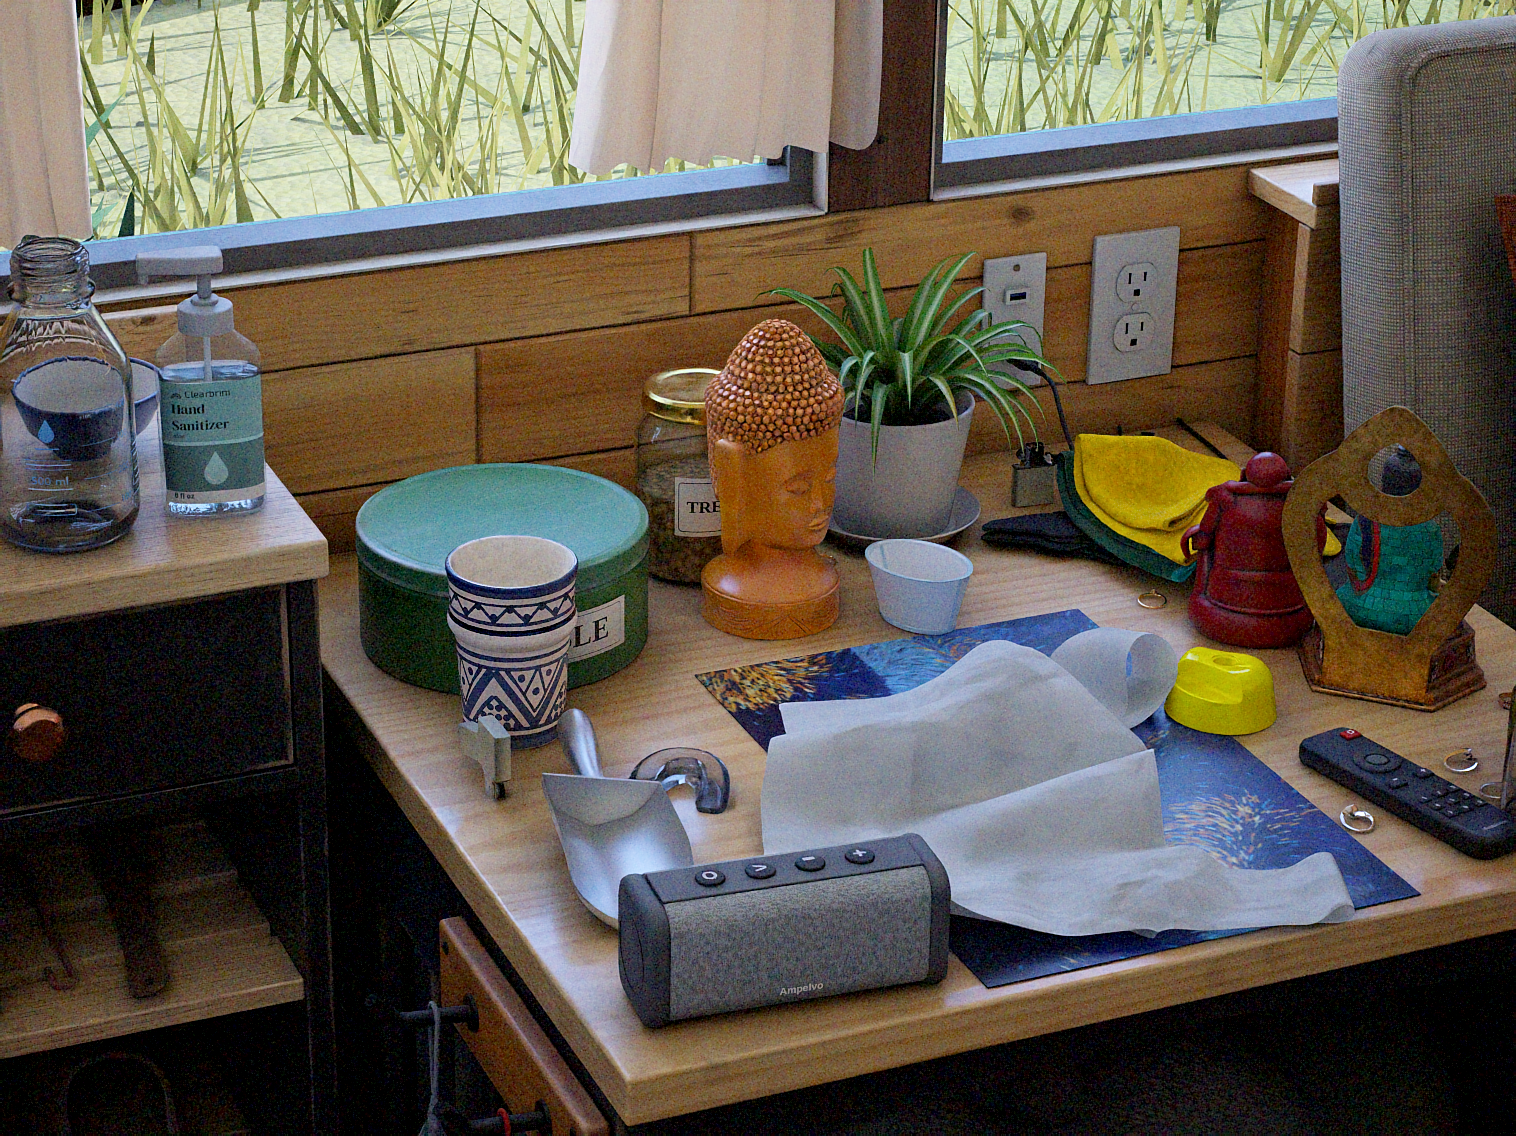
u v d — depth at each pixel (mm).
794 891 1871
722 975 1866
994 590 2396
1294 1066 2409
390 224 2391
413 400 2417
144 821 2382
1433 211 2452
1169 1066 2416
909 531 2450
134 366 2206
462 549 2167
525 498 2311
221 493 2087
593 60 2349
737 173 2505
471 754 2129
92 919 2261
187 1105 2430
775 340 2267
